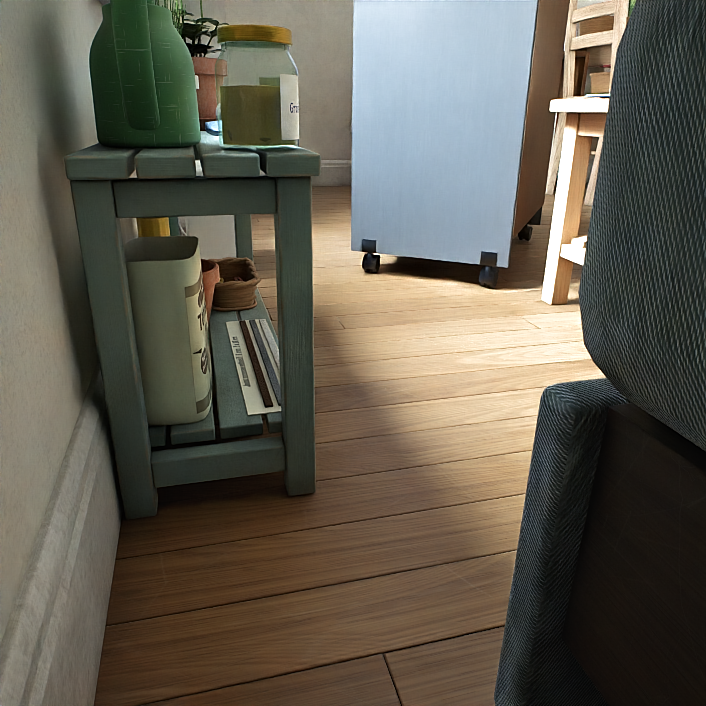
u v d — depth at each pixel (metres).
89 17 0.734
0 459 0.307
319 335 1.045
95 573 0.436
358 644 0.441
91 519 0.440
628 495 0.234
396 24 1.210
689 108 0.165
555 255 1.195
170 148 0.517
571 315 1.171
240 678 0.412
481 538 0.554
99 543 0.460
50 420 0.408
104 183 0.453
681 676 0.213
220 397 0.654
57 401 0.432
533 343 1.025
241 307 0.932
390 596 0.485
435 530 0.563
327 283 1.358
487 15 1.139
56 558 0.352
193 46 0.893
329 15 2.800
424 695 0.403
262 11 2.720
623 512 0.238
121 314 0.493
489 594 0.489
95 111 0.518
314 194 2.774
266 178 0.488
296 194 0.494
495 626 0.459
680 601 0.211
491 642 0.444
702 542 0.199
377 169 1.334
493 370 0.915
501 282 1.389
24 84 0.412
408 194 1.326
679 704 0.215
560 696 0.312
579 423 0.243
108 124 0.502
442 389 0.850
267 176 0.498
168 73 0.495
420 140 1.274
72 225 0.537
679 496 0.208
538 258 1.627
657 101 0.176
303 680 0.412
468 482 0.638
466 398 0.825
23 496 0.337
